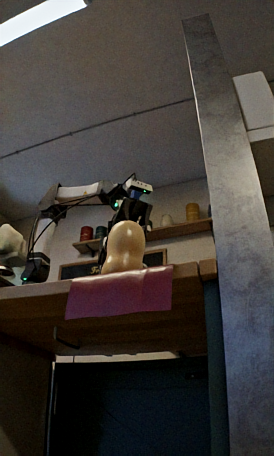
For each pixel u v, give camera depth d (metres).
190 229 2.956
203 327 1.078
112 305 0.737
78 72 2.336
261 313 0.646
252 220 0.761
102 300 0.752
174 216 3.197
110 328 1.091
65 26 2.019
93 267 3.204
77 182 3.400
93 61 2.261
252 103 0.978
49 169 3.233
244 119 0.957
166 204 3.302
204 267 0.736
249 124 0.938
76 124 2.763
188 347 1.331
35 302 0.898
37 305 0.919
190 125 2.766
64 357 2.824
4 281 0.936
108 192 1.218
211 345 0.672
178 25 2.021
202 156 3.073
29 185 3.436
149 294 0.714
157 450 1.131
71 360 2.787
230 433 0.545
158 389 1.264
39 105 2.582
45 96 2.510
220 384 0.623
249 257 0.718
